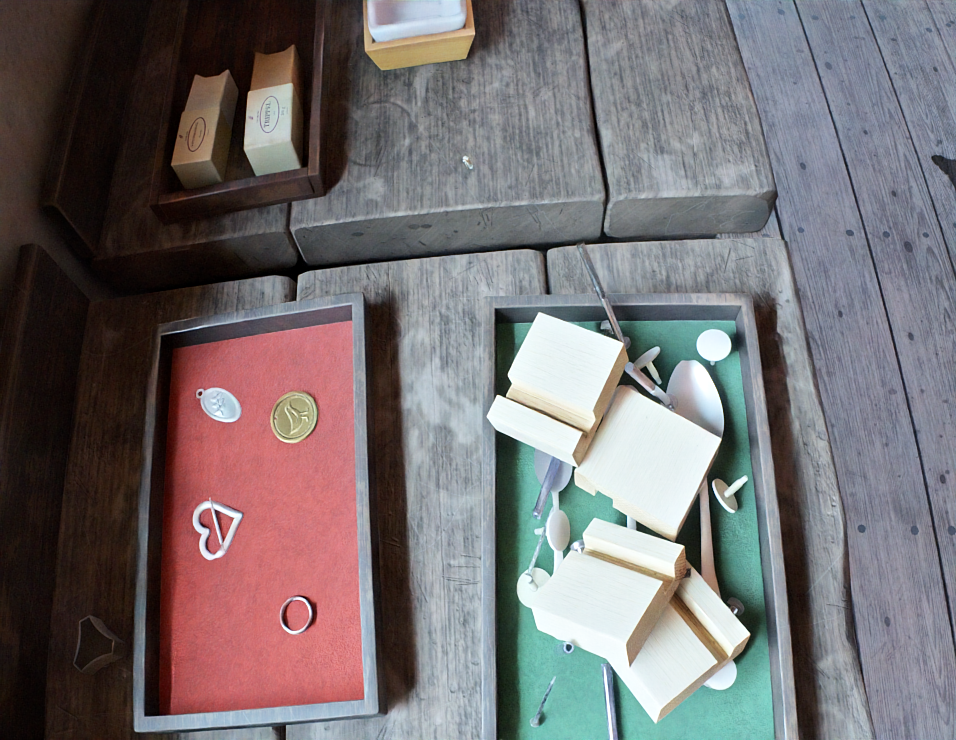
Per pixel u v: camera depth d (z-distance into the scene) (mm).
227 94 579
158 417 501
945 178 1608
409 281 552
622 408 475
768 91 1678
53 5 526
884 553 1366
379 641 464
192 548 488
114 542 501
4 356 455
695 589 447
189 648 469
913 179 1606
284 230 574
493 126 592
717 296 510
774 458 509
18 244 495
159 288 653
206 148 549
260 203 570
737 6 1763
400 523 501
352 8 637
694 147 583
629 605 409
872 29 1748
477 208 572
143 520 473
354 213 571
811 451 510
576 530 487
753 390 491
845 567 490
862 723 458
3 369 452
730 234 1562
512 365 477
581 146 584
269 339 530
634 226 606
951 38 1744
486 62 612
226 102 577
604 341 461
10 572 440
